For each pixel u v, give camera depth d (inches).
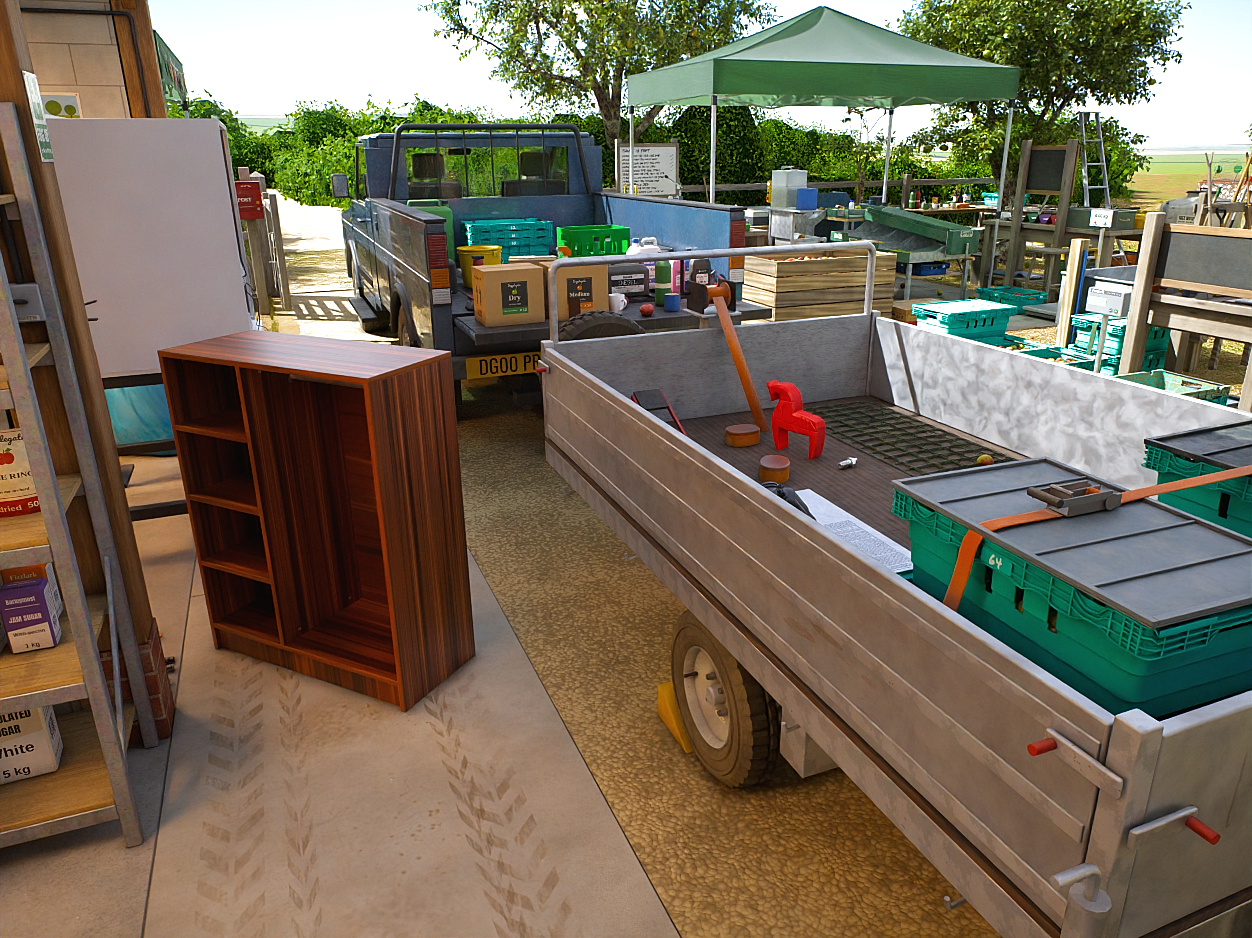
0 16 76.75
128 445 176.43
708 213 202.85
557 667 115.27
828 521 100.53
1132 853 44.01
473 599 132.76
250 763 97.63
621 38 405.68
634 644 120.37
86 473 89.14
